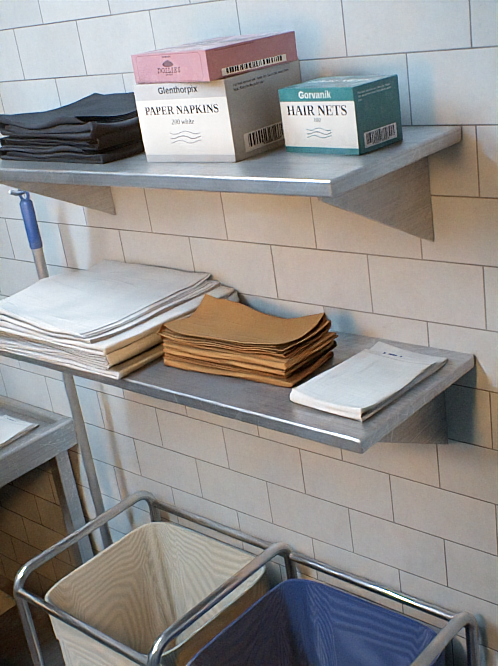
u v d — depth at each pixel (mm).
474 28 1182
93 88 1720
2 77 1896
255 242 1589
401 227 1272
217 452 1890
